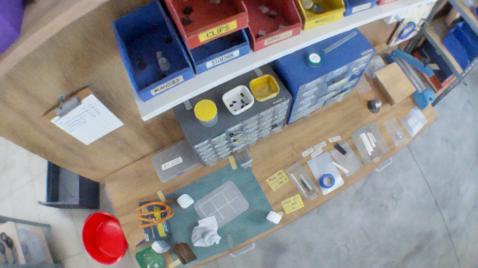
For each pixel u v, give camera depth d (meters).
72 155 0.799
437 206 1.592
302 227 1.670
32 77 0.453
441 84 1.345
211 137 0.820
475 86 1.943
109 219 1.759
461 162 1.688
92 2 0.191
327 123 1.078
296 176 1.010
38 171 1.943
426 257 1.455
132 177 1.051
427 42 1.353
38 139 0.629
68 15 0.187
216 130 0.823
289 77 0.827
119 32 0.482
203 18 0.425
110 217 1.723
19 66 0.406
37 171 1.943
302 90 0.862
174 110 0.858
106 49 0.525
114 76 0.612
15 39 0.179
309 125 1.080
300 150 1.046
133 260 1.648
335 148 1.036
